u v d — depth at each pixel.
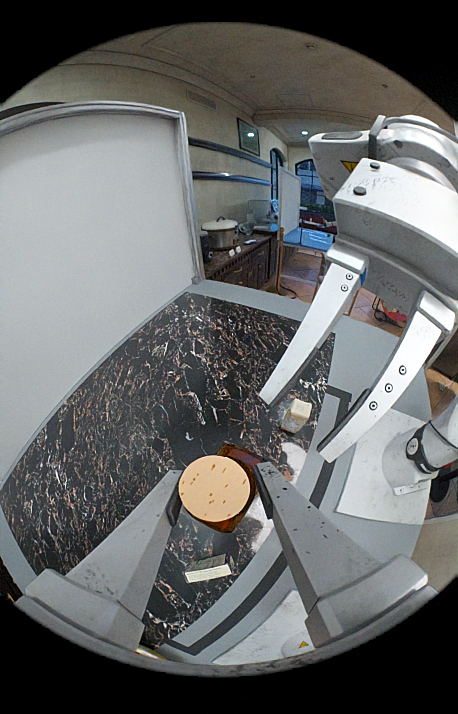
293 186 2.147
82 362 0.574
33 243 0.285
